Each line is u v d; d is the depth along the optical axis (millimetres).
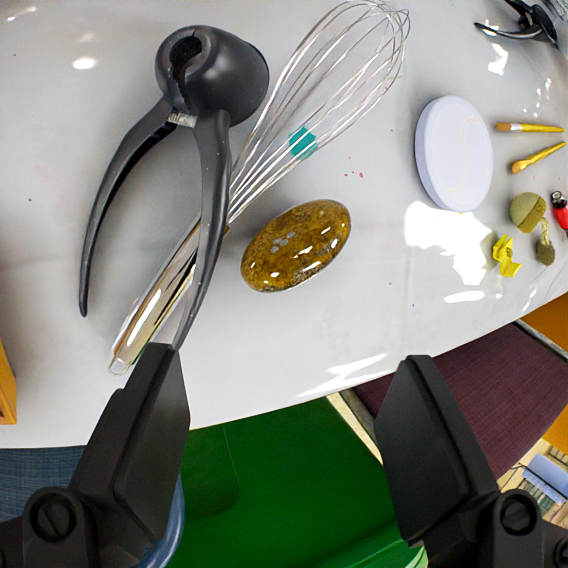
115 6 118
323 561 316
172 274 152
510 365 377
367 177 203
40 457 254
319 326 219
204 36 99
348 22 168
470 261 262
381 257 223
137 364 59
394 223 220
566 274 373
